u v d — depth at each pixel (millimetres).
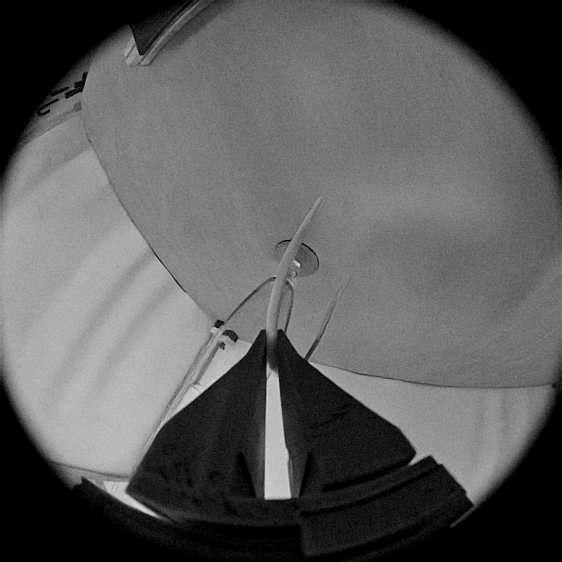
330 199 153
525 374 136
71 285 238
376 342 298
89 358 268
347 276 203
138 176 227
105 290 319
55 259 192
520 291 90
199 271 386
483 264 110
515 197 55
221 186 189
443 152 76
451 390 315
